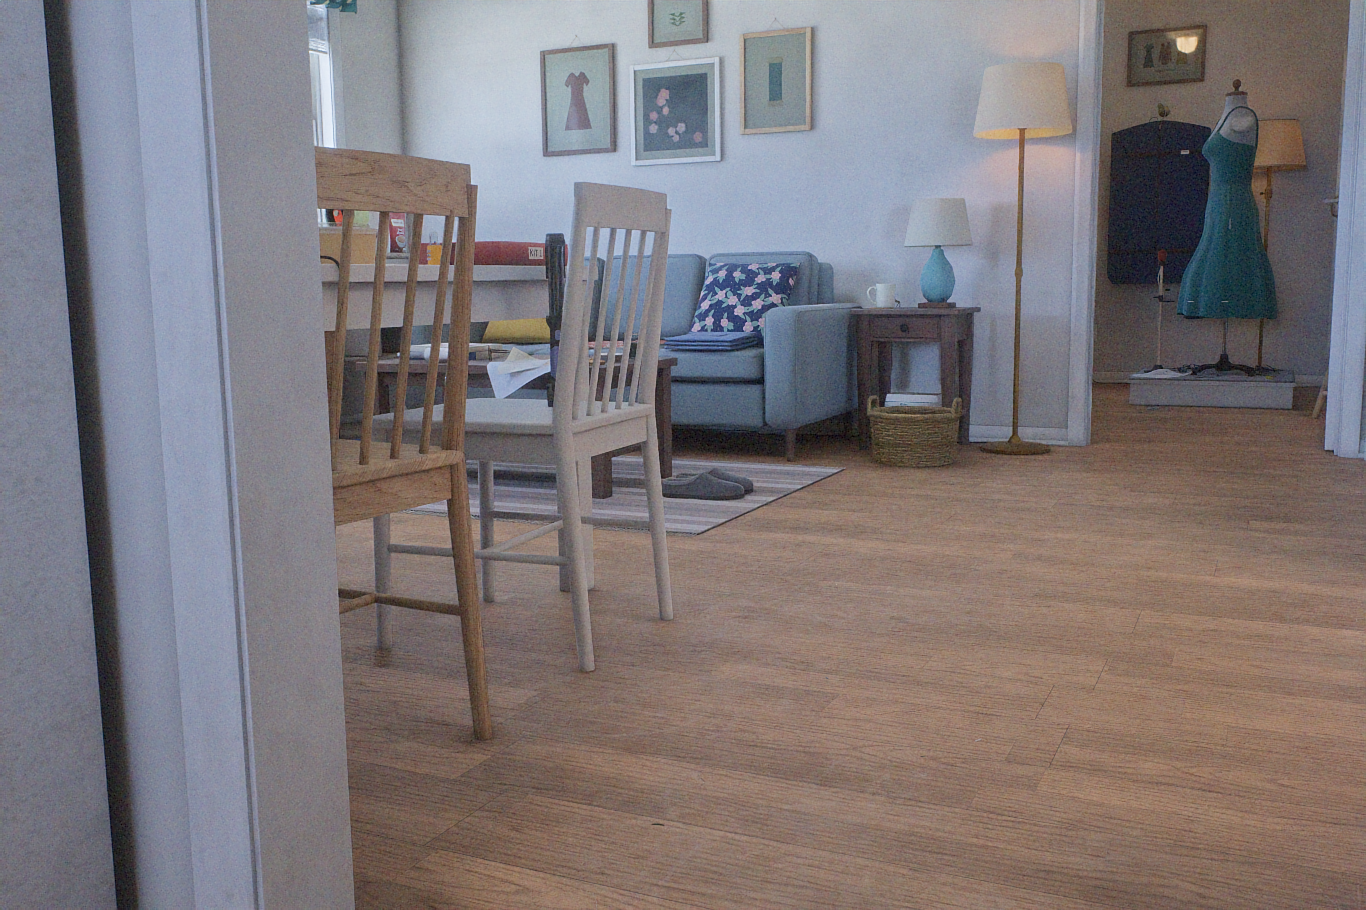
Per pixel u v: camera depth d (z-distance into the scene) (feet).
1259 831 5.236
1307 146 25.096
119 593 3.839
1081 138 16.613
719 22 18.629
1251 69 25.344
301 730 3.857
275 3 3.614
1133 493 13.380
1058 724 6.517
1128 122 26.464
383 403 14.579
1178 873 4.879
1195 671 7.356
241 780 3.679
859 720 6.616
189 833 3.846
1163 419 20.180
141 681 3.849
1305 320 25.521
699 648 7.945
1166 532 11.333
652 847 5.164
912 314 16.437
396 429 5.909
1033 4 16.703
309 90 3.755
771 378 15.800
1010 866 4.955
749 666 7.567
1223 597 9.030
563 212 20.189
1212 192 22.484
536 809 5.553
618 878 4.900
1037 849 5.099
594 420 7.653
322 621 3.919
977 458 16.120
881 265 18.058
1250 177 22.168
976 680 7.247
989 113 15.928
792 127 18.293
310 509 3.846
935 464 15.475
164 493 3.699
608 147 19.622
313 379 3.830
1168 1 25.832
